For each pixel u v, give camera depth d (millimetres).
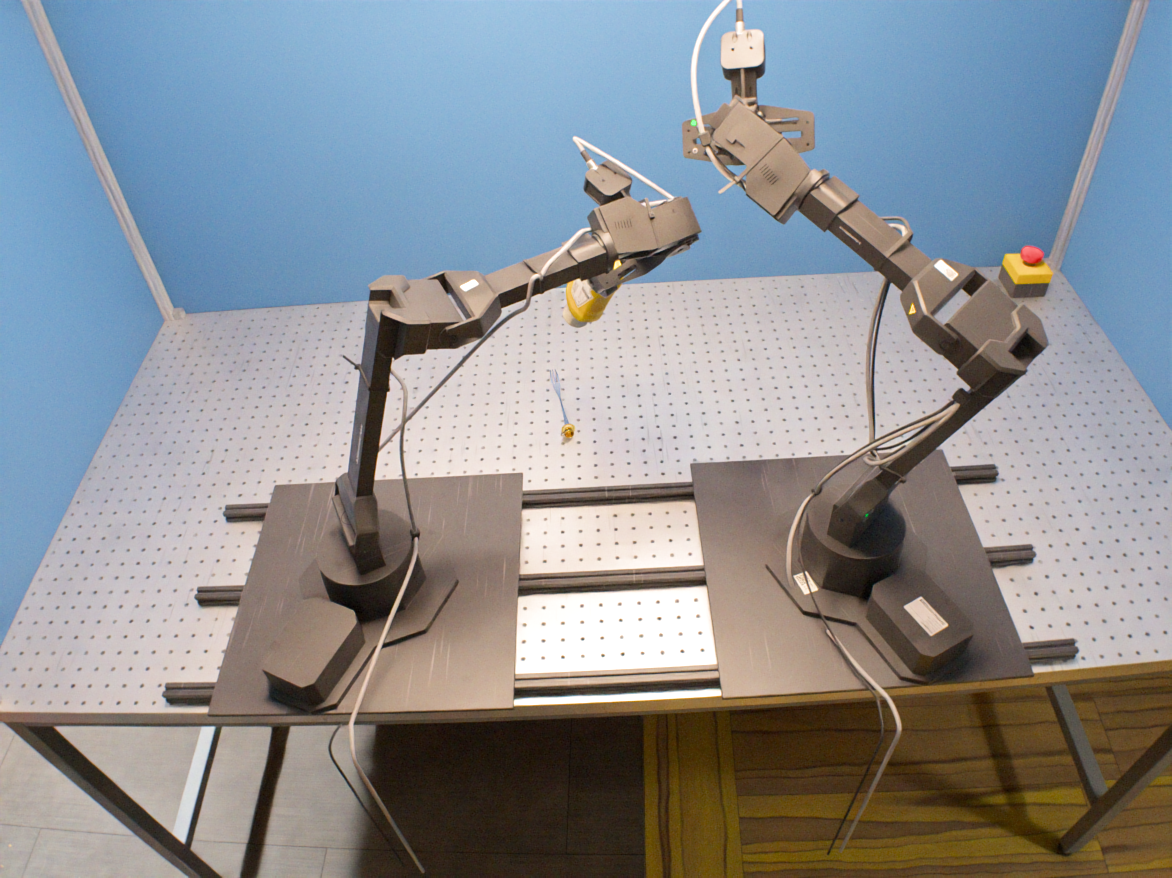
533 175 1474
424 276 1617
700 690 1032
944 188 1500
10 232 1191
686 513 1231
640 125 1413
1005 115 1400
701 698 1030
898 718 953
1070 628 1054
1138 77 1293
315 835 1717
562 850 1674
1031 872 1571
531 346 1522
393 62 1327
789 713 1855
